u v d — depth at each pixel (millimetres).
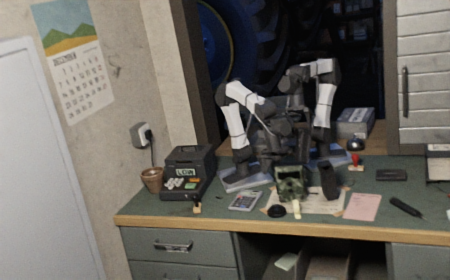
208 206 1995
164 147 2490
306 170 2161
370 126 2434
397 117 2068
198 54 2382
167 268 2063
